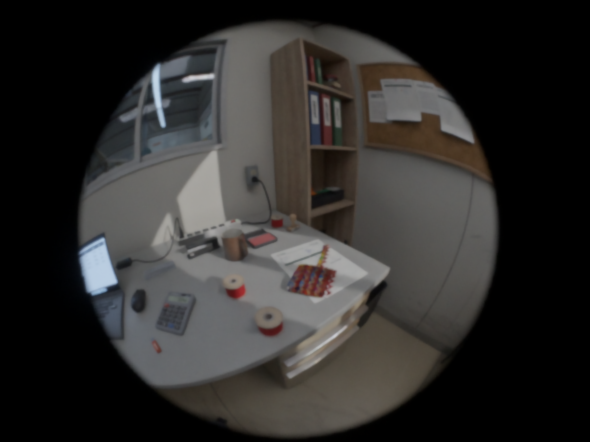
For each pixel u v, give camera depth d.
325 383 0.720
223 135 0.796
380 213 1.000
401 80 0.507
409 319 0.919
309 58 0.613
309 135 0.750
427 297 0.790
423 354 0.689
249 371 0.814
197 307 0.426
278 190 1.074
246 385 0.713
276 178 1.055
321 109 0.757
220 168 0.864
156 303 0.410
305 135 0.749
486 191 0.350
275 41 0.640
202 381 0.229
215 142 0.842
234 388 0.679
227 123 0.787
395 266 0.984
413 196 0.781
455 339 0.517
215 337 0.343
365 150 0.947
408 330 0.920
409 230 0.854
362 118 0.870
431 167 0.635
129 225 0.643
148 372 0.180
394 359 0.760
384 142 0.807
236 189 0.958
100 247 0.337
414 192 0.769
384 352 0.840
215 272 0.575
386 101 0.667
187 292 0.476
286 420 0.473
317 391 0.672
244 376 0.775
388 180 0.888
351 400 0.562
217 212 0.938
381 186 0.940
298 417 0.495
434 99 0.413
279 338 0.353
